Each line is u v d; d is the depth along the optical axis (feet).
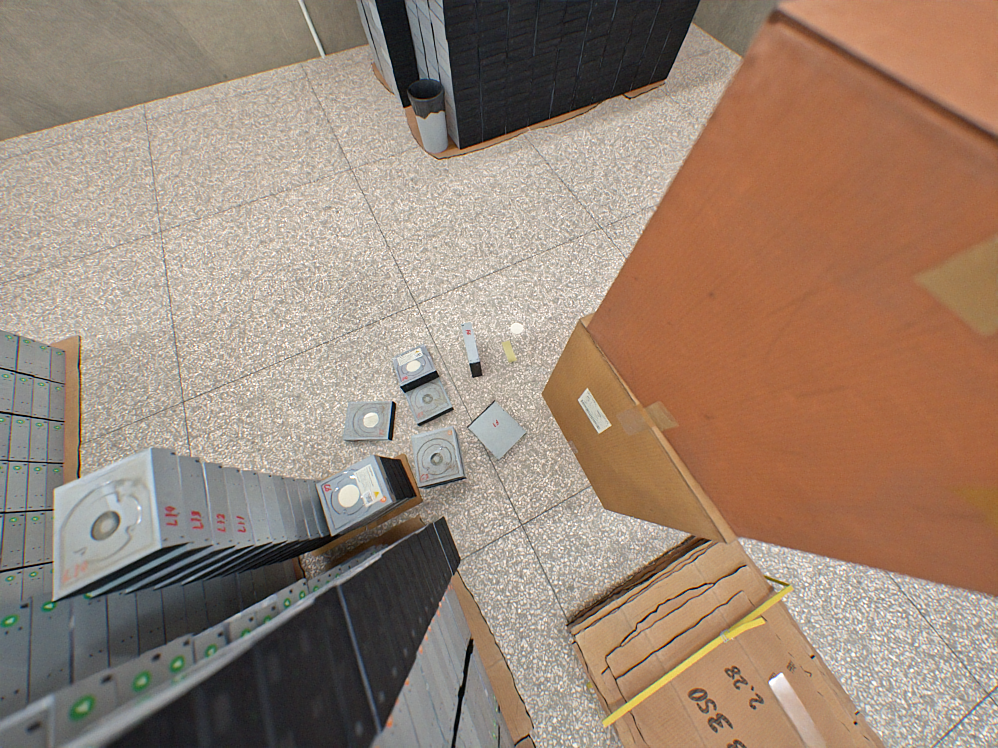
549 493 3.238
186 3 5.071
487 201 4.788
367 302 4.121
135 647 1.652
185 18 5.187
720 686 2.386
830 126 0.609
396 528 3.104
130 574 1.441
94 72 5.228
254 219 4.679
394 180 4.971
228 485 1.859
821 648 2.753
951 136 0.498
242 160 5.167
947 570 0.769
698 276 1.026
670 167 5.045
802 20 0.586
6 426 3.063
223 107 5.703
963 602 2.871
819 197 0.671
